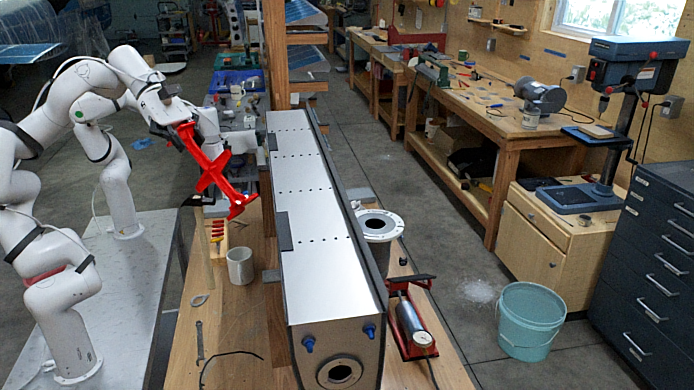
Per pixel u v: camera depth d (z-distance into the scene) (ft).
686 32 7.192
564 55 10.091
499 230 9.245
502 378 6.987
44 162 14.436
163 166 14.166
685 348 5.903
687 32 7.176
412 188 12.815
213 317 4.240
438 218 11.324
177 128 3.753
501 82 11.913
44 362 4.098
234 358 3.803
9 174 3.429
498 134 8.928
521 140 8.672
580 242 7.180
